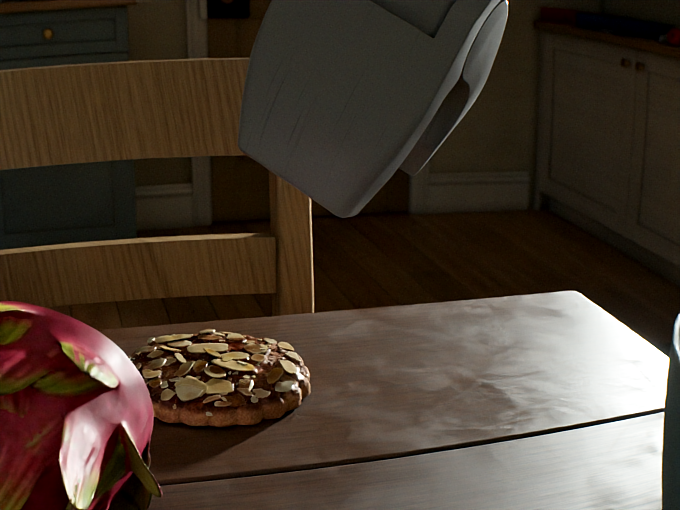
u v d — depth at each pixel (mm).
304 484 376
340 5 342
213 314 2565
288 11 354
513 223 3333
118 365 330
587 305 546
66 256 699
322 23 347
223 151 687
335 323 540
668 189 2536
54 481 309
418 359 486
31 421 305
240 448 408
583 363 465
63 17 2647
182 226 3394
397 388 454
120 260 704
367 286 2726
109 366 323
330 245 3125
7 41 2663
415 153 418
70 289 705
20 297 700
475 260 2921
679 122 2421
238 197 3394
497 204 3490
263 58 364
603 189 2958
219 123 682
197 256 707
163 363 460
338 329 531
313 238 3209
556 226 3281
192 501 369
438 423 416
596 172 2994
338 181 363
